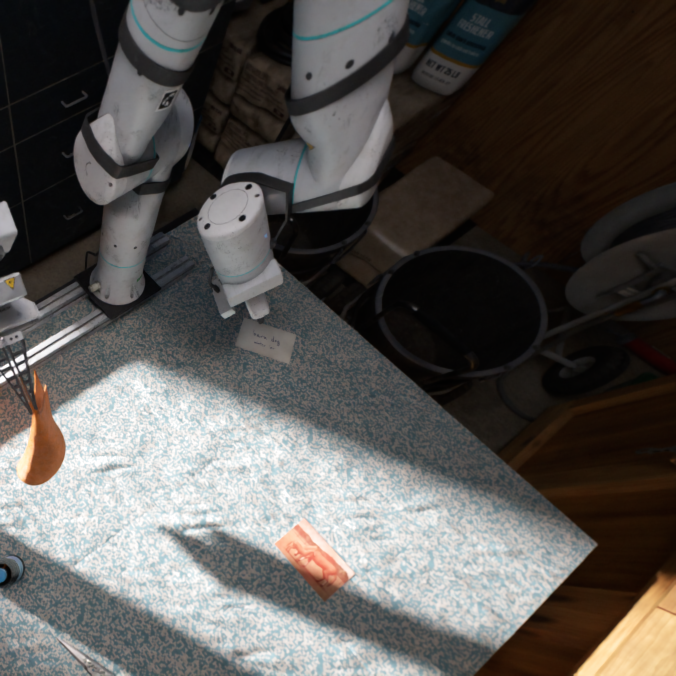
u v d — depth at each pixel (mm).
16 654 731
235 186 533
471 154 1940
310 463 843
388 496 814
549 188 1790
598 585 893
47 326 983
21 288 392
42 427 533
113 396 911
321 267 1522
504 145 1832
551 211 1824
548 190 1796
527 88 1684
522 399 1725
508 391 1740
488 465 831
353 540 786
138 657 724
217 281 746
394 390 898
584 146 1644
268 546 786
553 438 1512
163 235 1028
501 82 1734
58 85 1267
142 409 897
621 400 1416
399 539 784
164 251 1058
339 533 791
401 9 349
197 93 1670
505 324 1317
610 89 1519
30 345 965
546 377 1724
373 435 861
